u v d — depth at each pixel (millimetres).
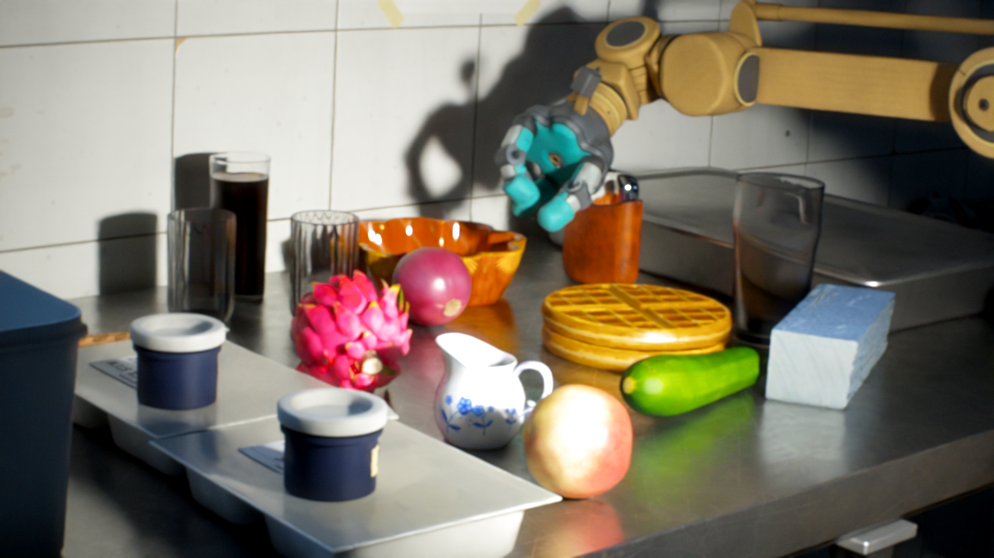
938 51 2627
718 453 1390
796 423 1475
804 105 1751
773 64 1767
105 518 1179
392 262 1742
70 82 1707
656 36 1827
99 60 1723
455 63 2023
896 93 1681
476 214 2092
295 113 1893
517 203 1760
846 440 1437
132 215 1787
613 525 1228
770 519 1299
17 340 1033
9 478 1055
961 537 2963
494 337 1686
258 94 1857
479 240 1908
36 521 1077
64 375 1065
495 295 1797
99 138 1742
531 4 2075
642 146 2249
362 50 1933
